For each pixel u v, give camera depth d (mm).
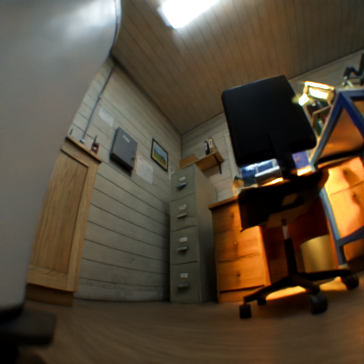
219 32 1839
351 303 295
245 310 574
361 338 141
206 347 321
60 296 620
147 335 419
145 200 2008
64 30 158
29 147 133
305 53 1879
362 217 752
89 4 202
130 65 2164
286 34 1724
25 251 139
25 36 102
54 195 705
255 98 759
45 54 134
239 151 702
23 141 122
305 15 1450
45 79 142
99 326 436
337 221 872
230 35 1861
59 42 153
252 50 2001
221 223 1438
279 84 731
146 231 1888
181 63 2209
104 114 1699
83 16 193
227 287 1202
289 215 709
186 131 3315
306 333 255
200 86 2527
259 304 792
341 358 127
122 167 1795
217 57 2131
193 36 1893
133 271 1558
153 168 2315
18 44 96
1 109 89
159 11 1610
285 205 651
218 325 520
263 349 252
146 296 1591
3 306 88
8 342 73
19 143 116
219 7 1577
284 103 686
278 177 1739
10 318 99
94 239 1281
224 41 1935
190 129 3275
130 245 1622
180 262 1626
